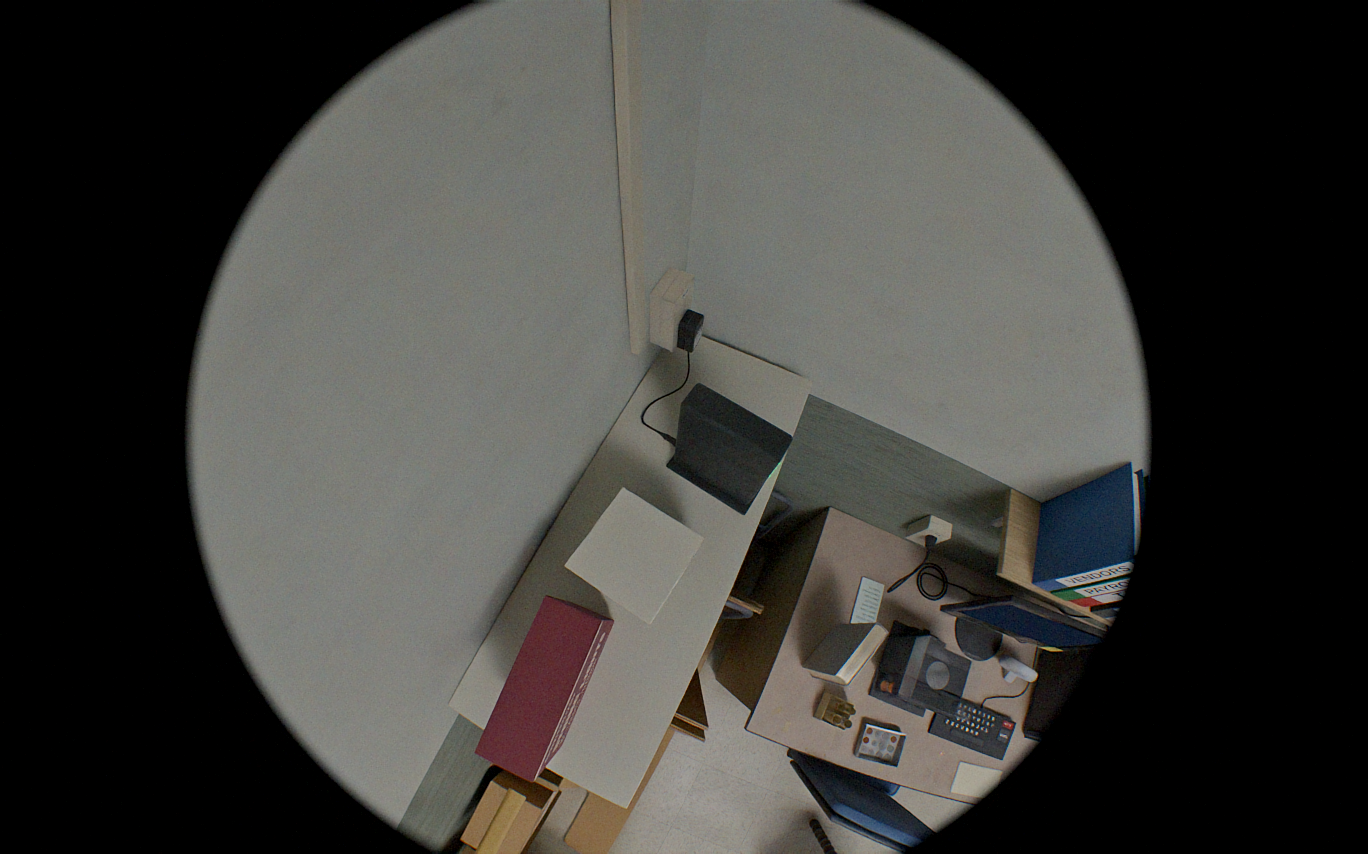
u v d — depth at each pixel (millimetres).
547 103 236
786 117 414
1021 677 923
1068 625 722
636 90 291
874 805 819
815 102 385
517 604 561
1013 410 600
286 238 135
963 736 899
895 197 435
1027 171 326
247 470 157
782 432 481
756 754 1486
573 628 417
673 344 669
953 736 905
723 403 496
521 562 564
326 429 198
